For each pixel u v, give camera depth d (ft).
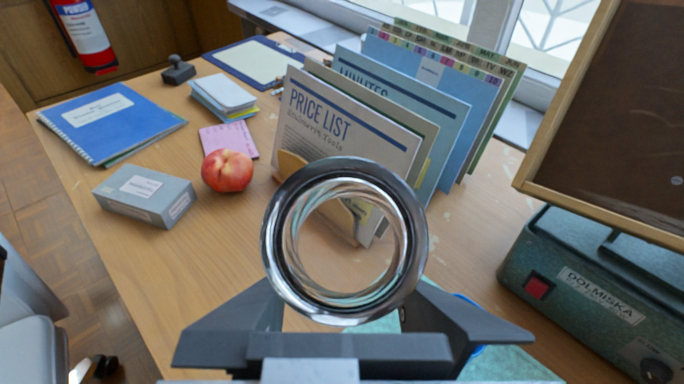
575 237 1.471
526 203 2.237
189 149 2.595
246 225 2.097
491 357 1.564
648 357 1.380
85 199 2.237
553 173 1.475
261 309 0.380
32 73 5.302
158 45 6.273
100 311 4.194
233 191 2.214
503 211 2.188
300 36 4.042
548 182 1.480
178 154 2.554
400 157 1.655
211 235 2.044
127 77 6.208
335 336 0.300
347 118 1.832
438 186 2.256
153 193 2.073
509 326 0.347
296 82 2.047
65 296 4.326
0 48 4.925
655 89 1.328
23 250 4.795
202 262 1.916
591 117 1.427
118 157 2.487
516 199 2.261
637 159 1.332
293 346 0.292
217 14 5.642
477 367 1.535
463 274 1.874
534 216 1.585
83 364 3.409
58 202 5.417
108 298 4.311
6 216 5.214
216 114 2.852
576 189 1.424
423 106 1.913
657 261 1.356
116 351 3.873
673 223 1.256
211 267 1.894
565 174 1.451
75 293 4.355
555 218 1.543
